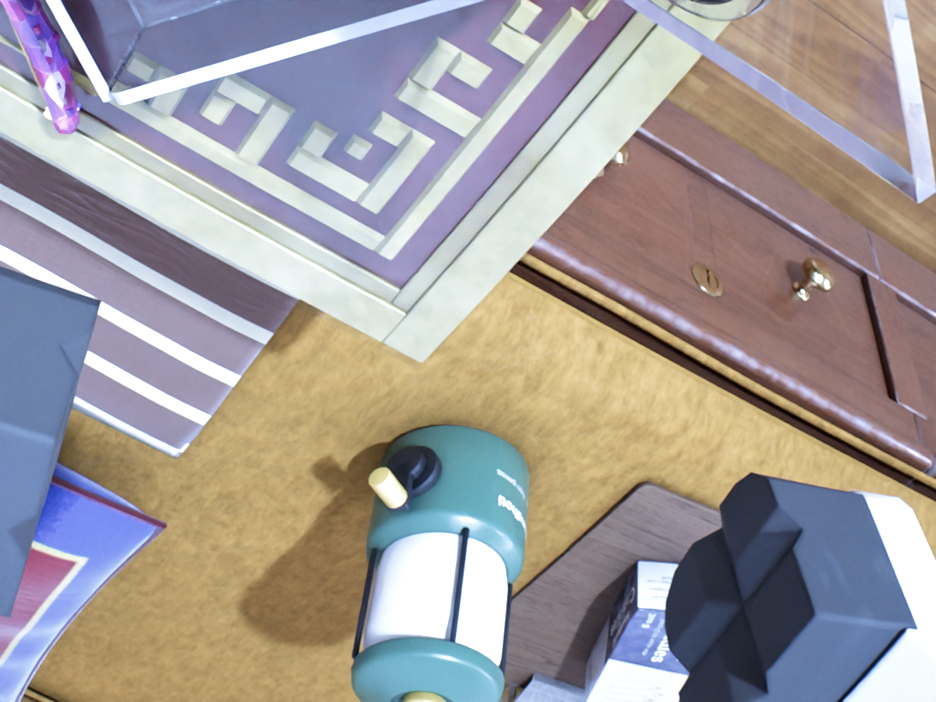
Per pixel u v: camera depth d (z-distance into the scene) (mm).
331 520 873
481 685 649
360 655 670
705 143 1063
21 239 773
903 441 850
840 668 75
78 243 765
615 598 864
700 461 783
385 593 701
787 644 74
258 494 872
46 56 482
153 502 901
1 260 787
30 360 74
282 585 929
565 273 811
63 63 490
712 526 804
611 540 828
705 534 809
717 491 794
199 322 781
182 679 1045
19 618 854
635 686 853
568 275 811
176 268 760
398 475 748
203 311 775
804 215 1065
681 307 852
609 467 796
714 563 90
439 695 656
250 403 819
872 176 1155
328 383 796
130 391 829
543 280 817
